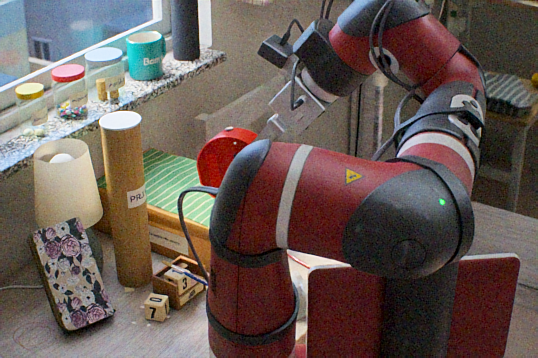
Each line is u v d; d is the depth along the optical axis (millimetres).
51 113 1840
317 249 842
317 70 1213
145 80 1987
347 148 3018
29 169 1756
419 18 1141
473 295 1036
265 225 842
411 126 987
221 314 971
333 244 829
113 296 1704
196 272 1713
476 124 989
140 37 2013
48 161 1705
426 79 1161
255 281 921
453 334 1062
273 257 892
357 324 1042
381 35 1137
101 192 1852
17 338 1582
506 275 1029
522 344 2707
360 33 1154
